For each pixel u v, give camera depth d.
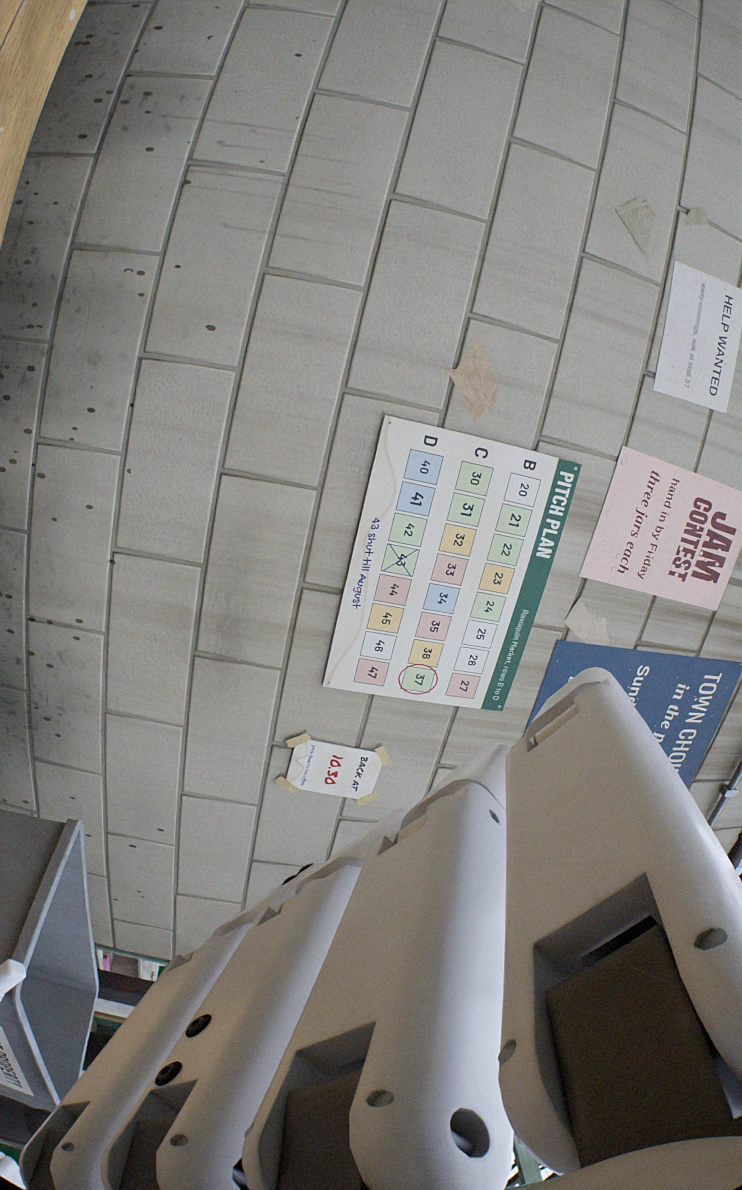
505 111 1.028
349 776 1.483
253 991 0.050
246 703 1.399
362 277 1.129
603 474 1.305
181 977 0.067
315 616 1.346
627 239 1.139
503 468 1.272
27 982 0.707
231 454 1.217
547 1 0.926
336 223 1.088
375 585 1.328
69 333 1.098
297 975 0.054
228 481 1.233
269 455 1.226
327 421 1.216
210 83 0.954
